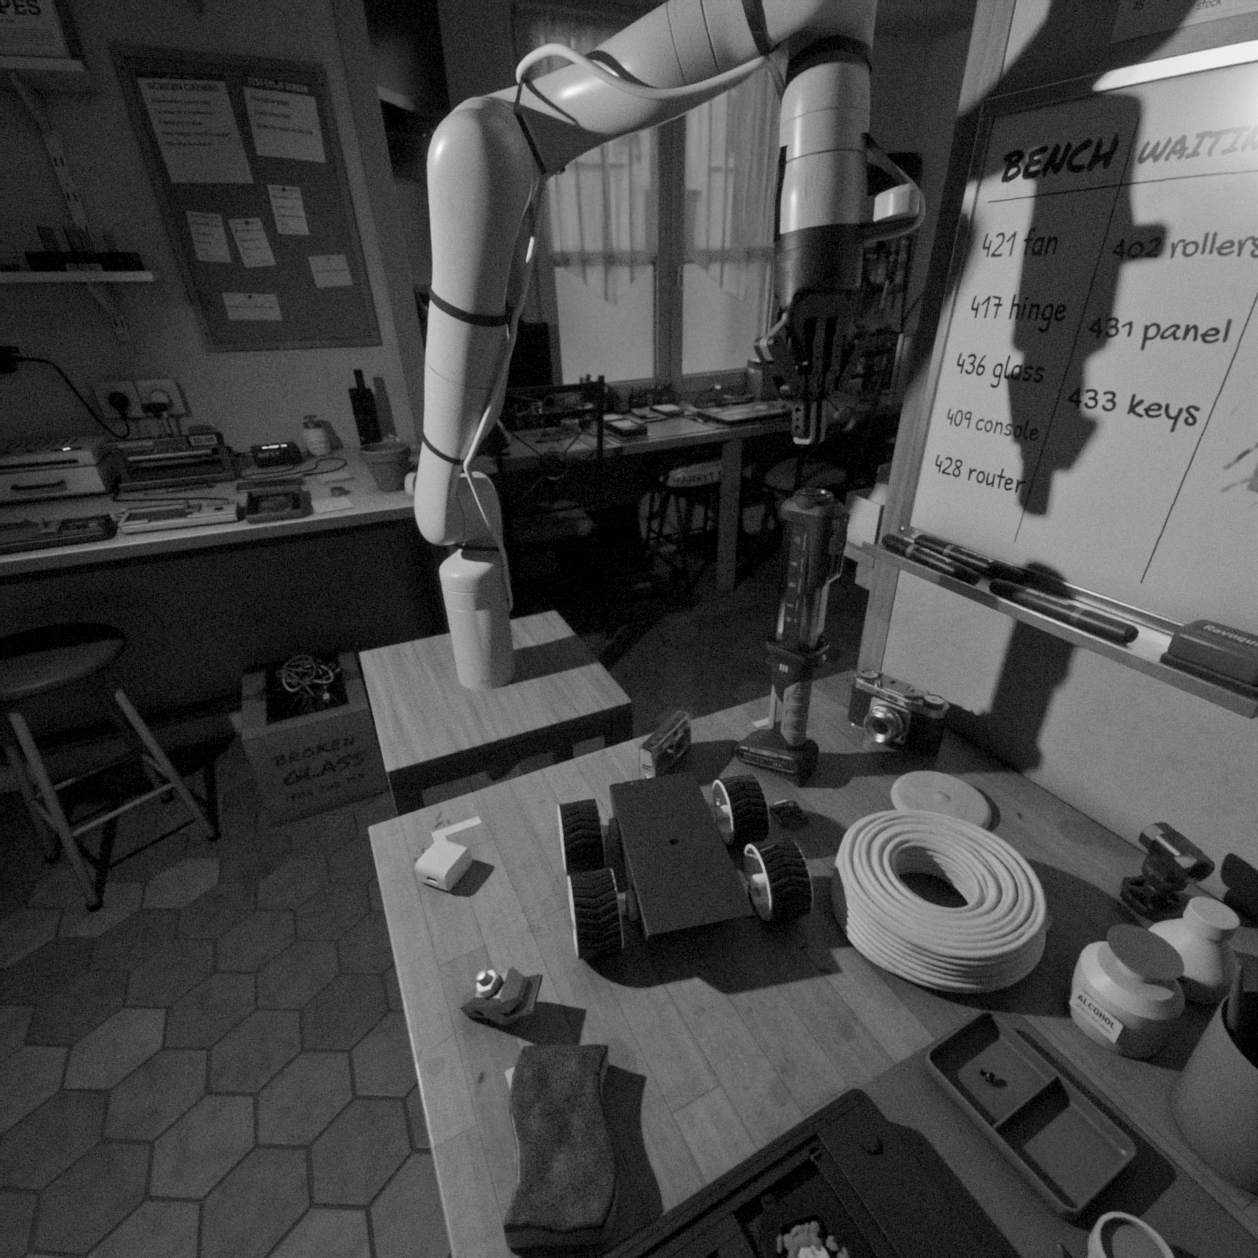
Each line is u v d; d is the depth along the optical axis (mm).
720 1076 525
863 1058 535
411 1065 1322
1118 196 595
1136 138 576
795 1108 506
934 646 892
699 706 2339
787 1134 465
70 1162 1205
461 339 727
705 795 791
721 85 567
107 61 1535
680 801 705
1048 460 694
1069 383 661
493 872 699
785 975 594
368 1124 1238
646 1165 477
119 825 1911
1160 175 567
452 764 940
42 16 1311
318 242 1814
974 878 620
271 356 1879
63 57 1344
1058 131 625
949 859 648
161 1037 1389
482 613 1002
